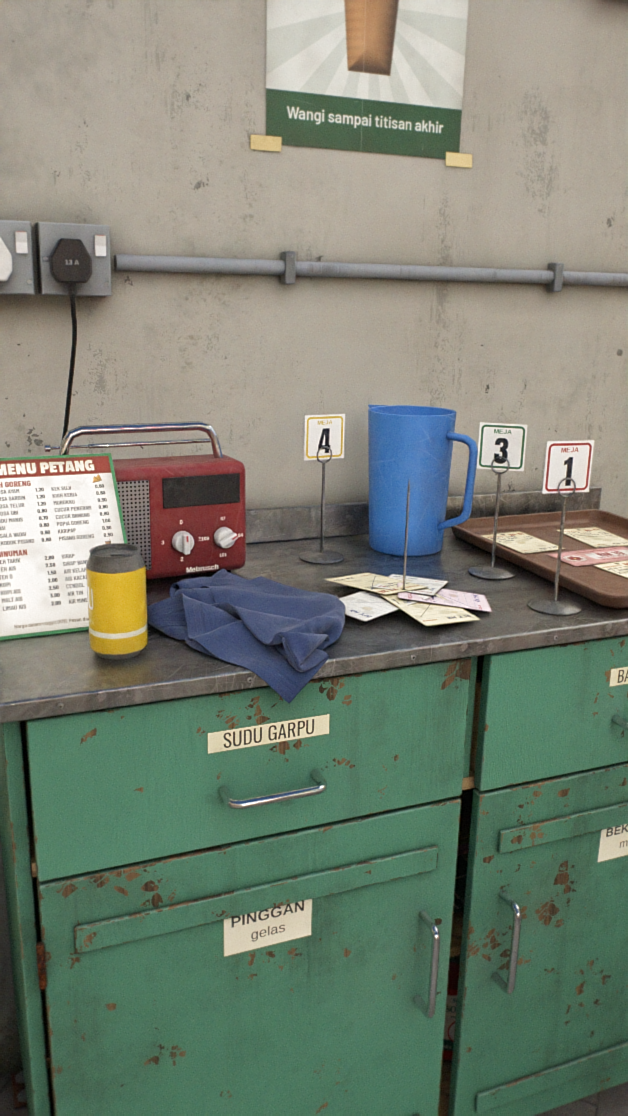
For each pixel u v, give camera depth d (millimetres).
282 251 1284
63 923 897
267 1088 1054
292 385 1342
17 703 814
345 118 1266
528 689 1042
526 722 1054
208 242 1243
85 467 1067
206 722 898
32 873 893
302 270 1281
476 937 1116
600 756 1113
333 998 1055
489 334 1443
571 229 1448
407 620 1041
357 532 1412
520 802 1084
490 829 1077
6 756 849
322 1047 1069
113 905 913
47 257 1131
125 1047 964
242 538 1182
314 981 1037
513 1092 1210
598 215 1460
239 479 1156
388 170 1311
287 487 1382
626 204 1474
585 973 1210
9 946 1411
